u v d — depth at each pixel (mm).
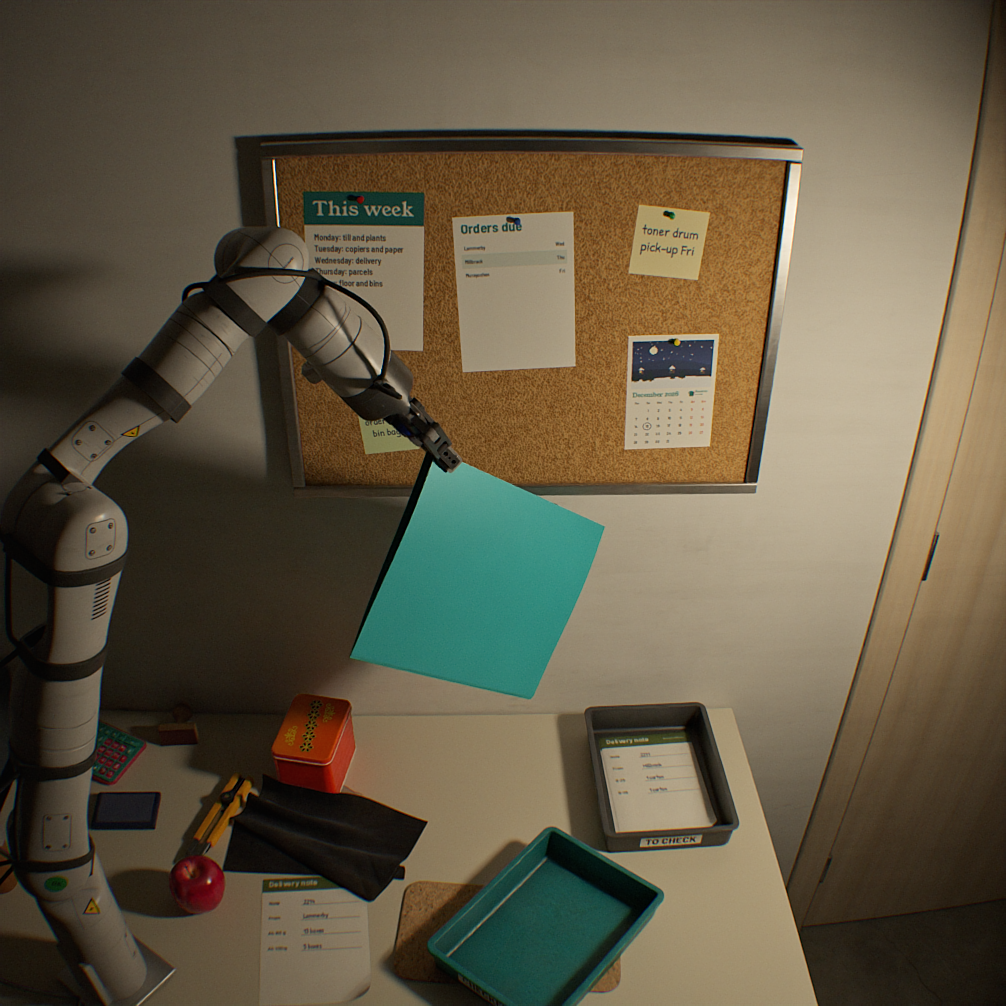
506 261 1190
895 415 1336
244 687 1558
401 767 1491
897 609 1505
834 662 1577
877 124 1120
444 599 1164
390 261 1184
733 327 1246
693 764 1492
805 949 1956
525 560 1233
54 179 1116
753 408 1309
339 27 1045
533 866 1315
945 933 1961
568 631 1516
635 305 1226
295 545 1414
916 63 1079
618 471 1353
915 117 1115
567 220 1165
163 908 1235
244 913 1239
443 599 1163
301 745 1391
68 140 1092
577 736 1555
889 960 1913
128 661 1524
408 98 1093
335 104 1093
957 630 1556
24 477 806
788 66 1083
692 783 1458
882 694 1604
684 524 1419
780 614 1516
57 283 1188
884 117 1115
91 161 1108
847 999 1836
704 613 1508
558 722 1583
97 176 1119
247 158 1121
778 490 1394
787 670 1580
